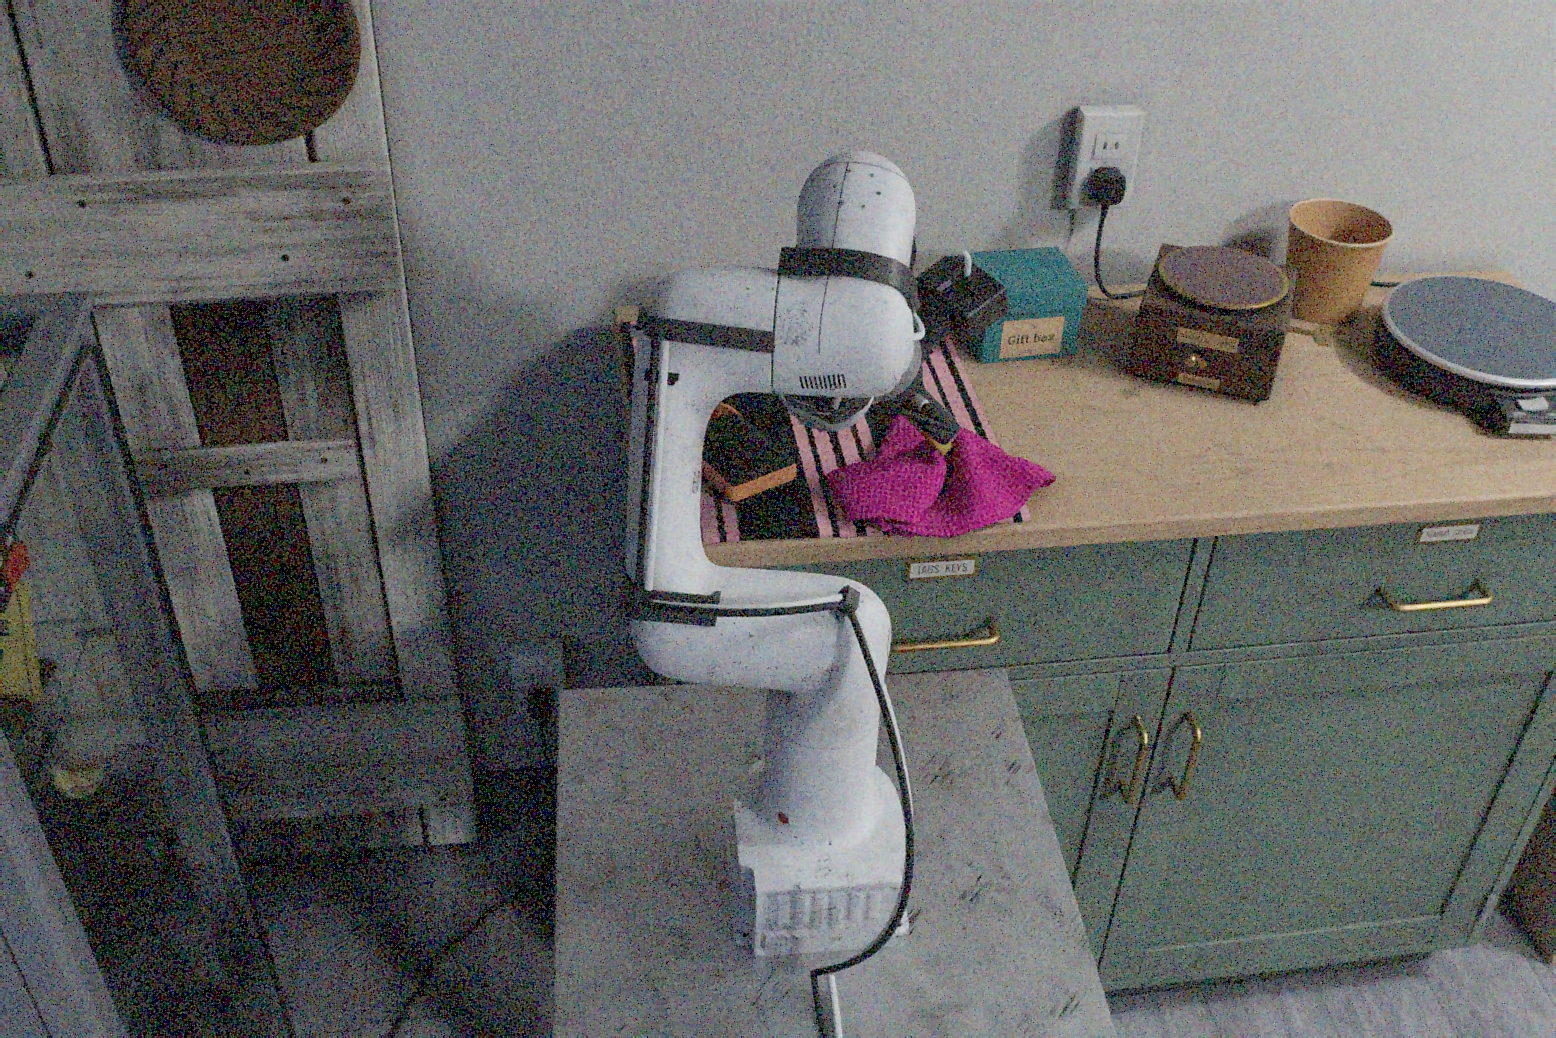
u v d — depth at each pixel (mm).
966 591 1495
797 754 1061
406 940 2080
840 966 1055
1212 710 1659
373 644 1966
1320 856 1848
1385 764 1759
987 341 1641
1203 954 1928
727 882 1178
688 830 1218
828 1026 1078
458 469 1866
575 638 2055
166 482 1764
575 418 1845
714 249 1735
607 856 1195
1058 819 1733
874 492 1414
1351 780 1768
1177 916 1880
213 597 1885
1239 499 1476
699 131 1646
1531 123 1780
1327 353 1699
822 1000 1095
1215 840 1799
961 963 1124
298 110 1496
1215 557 1515
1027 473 1448
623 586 1023
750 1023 1079
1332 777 1759
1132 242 1805
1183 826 1774
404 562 1880
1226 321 1567
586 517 1937
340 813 2092
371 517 1853
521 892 2145
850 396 991
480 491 1890
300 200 1552
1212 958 1936
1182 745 1678
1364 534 1525
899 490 1414
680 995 1095
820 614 1005
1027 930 1149
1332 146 1763
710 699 1336
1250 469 1516
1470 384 1586
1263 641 1597
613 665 2094
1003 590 1501
